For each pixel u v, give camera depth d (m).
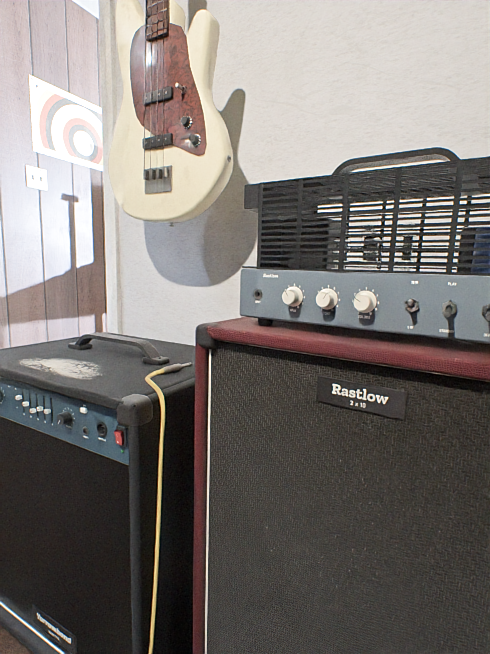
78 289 2.337
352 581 0.446
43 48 2.003
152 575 0.558
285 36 0.795
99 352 0.776
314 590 0.475
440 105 0.669
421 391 0.380
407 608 0.415
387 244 0.742
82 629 0.651
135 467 0.506
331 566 0.458
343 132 0.759
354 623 0.451
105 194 1.116
